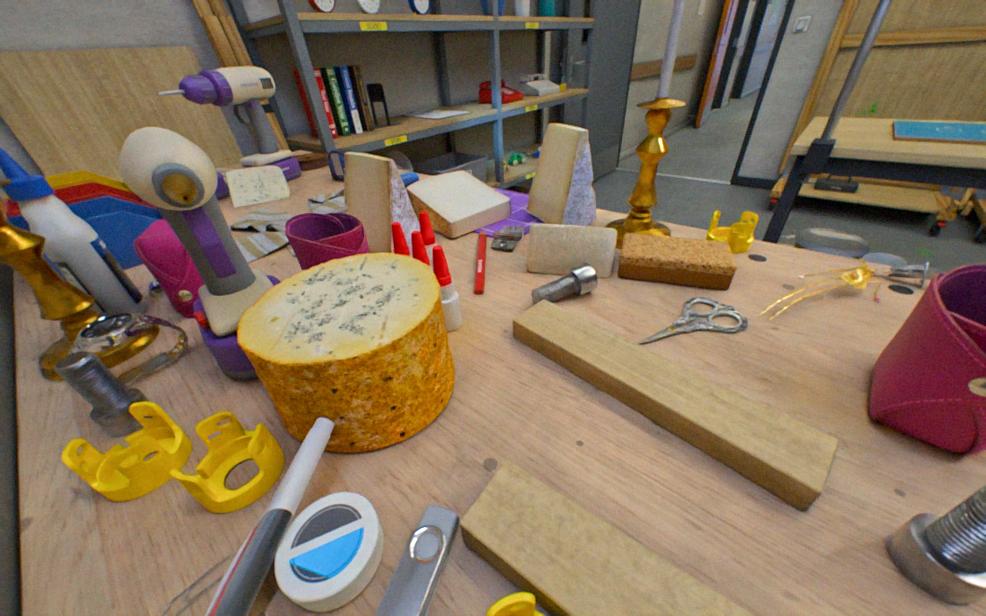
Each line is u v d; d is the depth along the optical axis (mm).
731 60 6395
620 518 199
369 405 219
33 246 292
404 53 1856
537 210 545
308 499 219
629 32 3160
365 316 225
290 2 1092
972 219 2387
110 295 377
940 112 2326
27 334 387
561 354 290
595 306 363
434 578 173
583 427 248
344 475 230
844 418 241
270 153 818
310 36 1524
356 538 182
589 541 172
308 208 676
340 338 209
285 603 177
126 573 192
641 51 3754
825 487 206
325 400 211
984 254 2057
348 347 202
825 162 1180
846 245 1576
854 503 198
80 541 207
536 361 304
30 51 1023
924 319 208
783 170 2953
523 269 434
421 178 797
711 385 244
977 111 2234
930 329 202
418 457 238
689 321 330
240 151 1423
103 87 1134
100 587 188
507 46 2361
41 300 309
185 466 243
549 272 418
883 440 226
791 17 2593
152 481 228
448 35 2010
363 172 429
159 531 209
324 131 1289
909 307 330
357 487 223
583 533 175
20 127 1037
